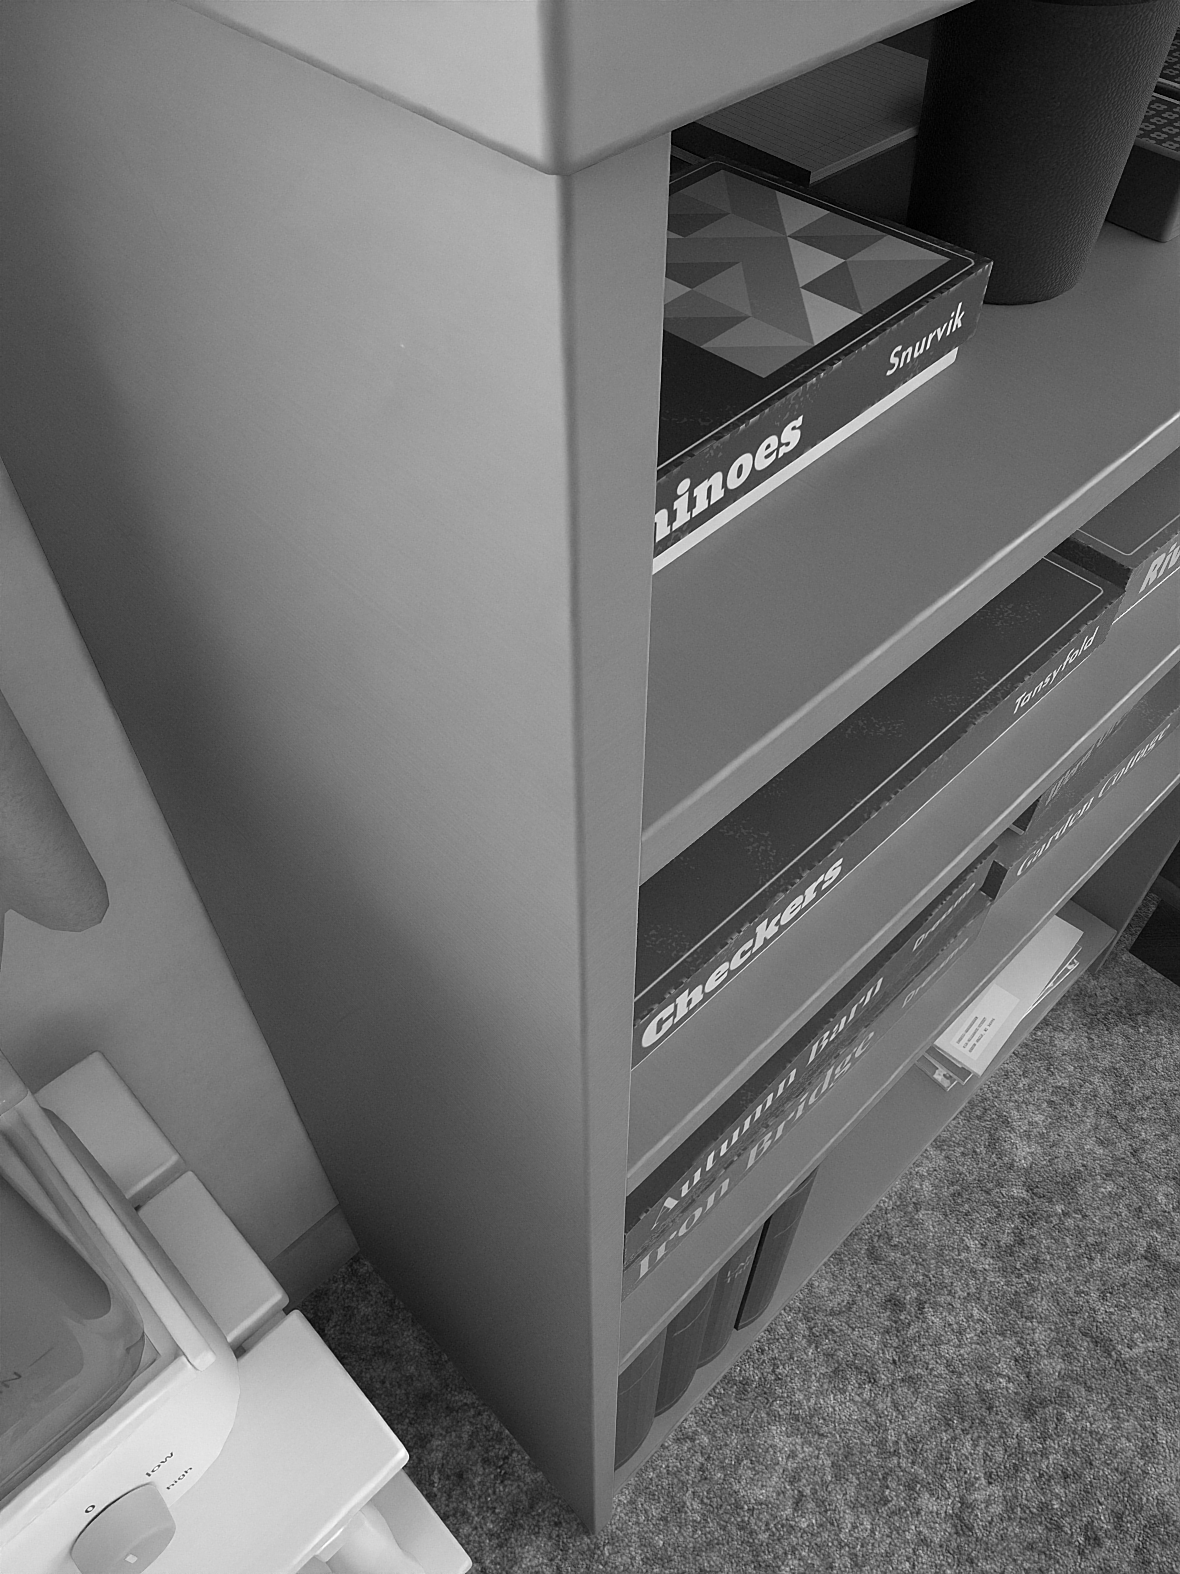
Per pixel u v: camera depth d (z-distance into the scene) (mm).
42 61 233
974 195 397
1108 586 565
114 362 295
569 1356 589
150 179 226
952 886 689
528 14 119
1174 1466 983
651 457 189
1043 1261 1089
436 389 192
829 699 306
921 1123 1085
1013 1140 1163
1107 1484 976
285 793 400
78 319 297
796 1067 634
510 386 177
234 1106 833
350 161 175
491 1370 857
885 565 334
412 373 195
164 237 235
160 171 221
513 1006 343
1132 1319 1057
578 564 192
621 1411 769
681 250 380
